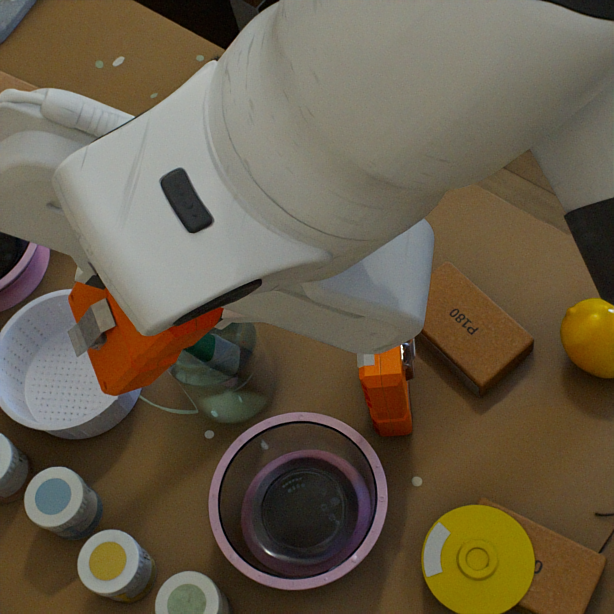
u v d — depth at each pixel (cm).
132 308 33.8
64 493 84.1
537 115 27.3
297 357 92.1
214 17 187.6
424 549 80.6
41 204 41.1
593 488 83.4
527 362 88.6
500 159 29.7
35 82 109.6
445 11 25.0
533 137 28.8
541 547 79.5
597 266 35.3
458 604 78.5
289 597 83.5
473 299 88.8
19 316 91.5
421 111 27.4
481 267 92.9
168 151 34.2
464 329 87.8
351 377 90.5
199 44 108.4
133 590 82.5
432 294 89.6
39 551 88.3
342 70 27.9
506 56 25.2
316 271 36.3
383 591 82.6
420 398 88.7
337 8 27.4
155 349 50.4
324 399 90.0
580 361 83.7
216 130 34.1
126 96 107.0
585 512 82.7
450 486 85.2
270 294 45.6
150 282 33.5
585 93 27.0
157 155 34.1
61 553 87.9
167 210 33.9
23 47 111.9
